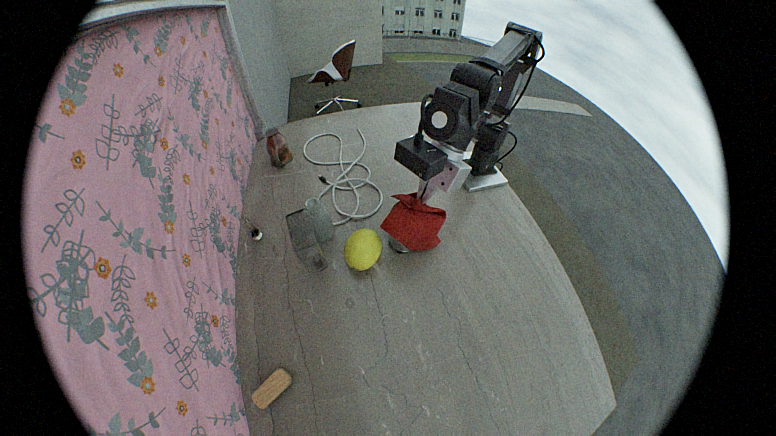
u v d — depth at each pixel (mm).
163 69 212
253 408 280
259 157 704
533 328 359
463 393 303
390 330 384
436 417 280
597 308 998
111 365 81
